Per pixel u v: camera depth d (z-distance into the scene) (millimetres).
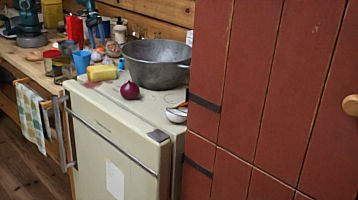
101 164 1194
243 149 799
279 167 738
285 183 744
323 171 664
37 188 1919
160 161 933
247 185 824
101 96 1143
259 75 706
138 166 1011
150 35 1805
